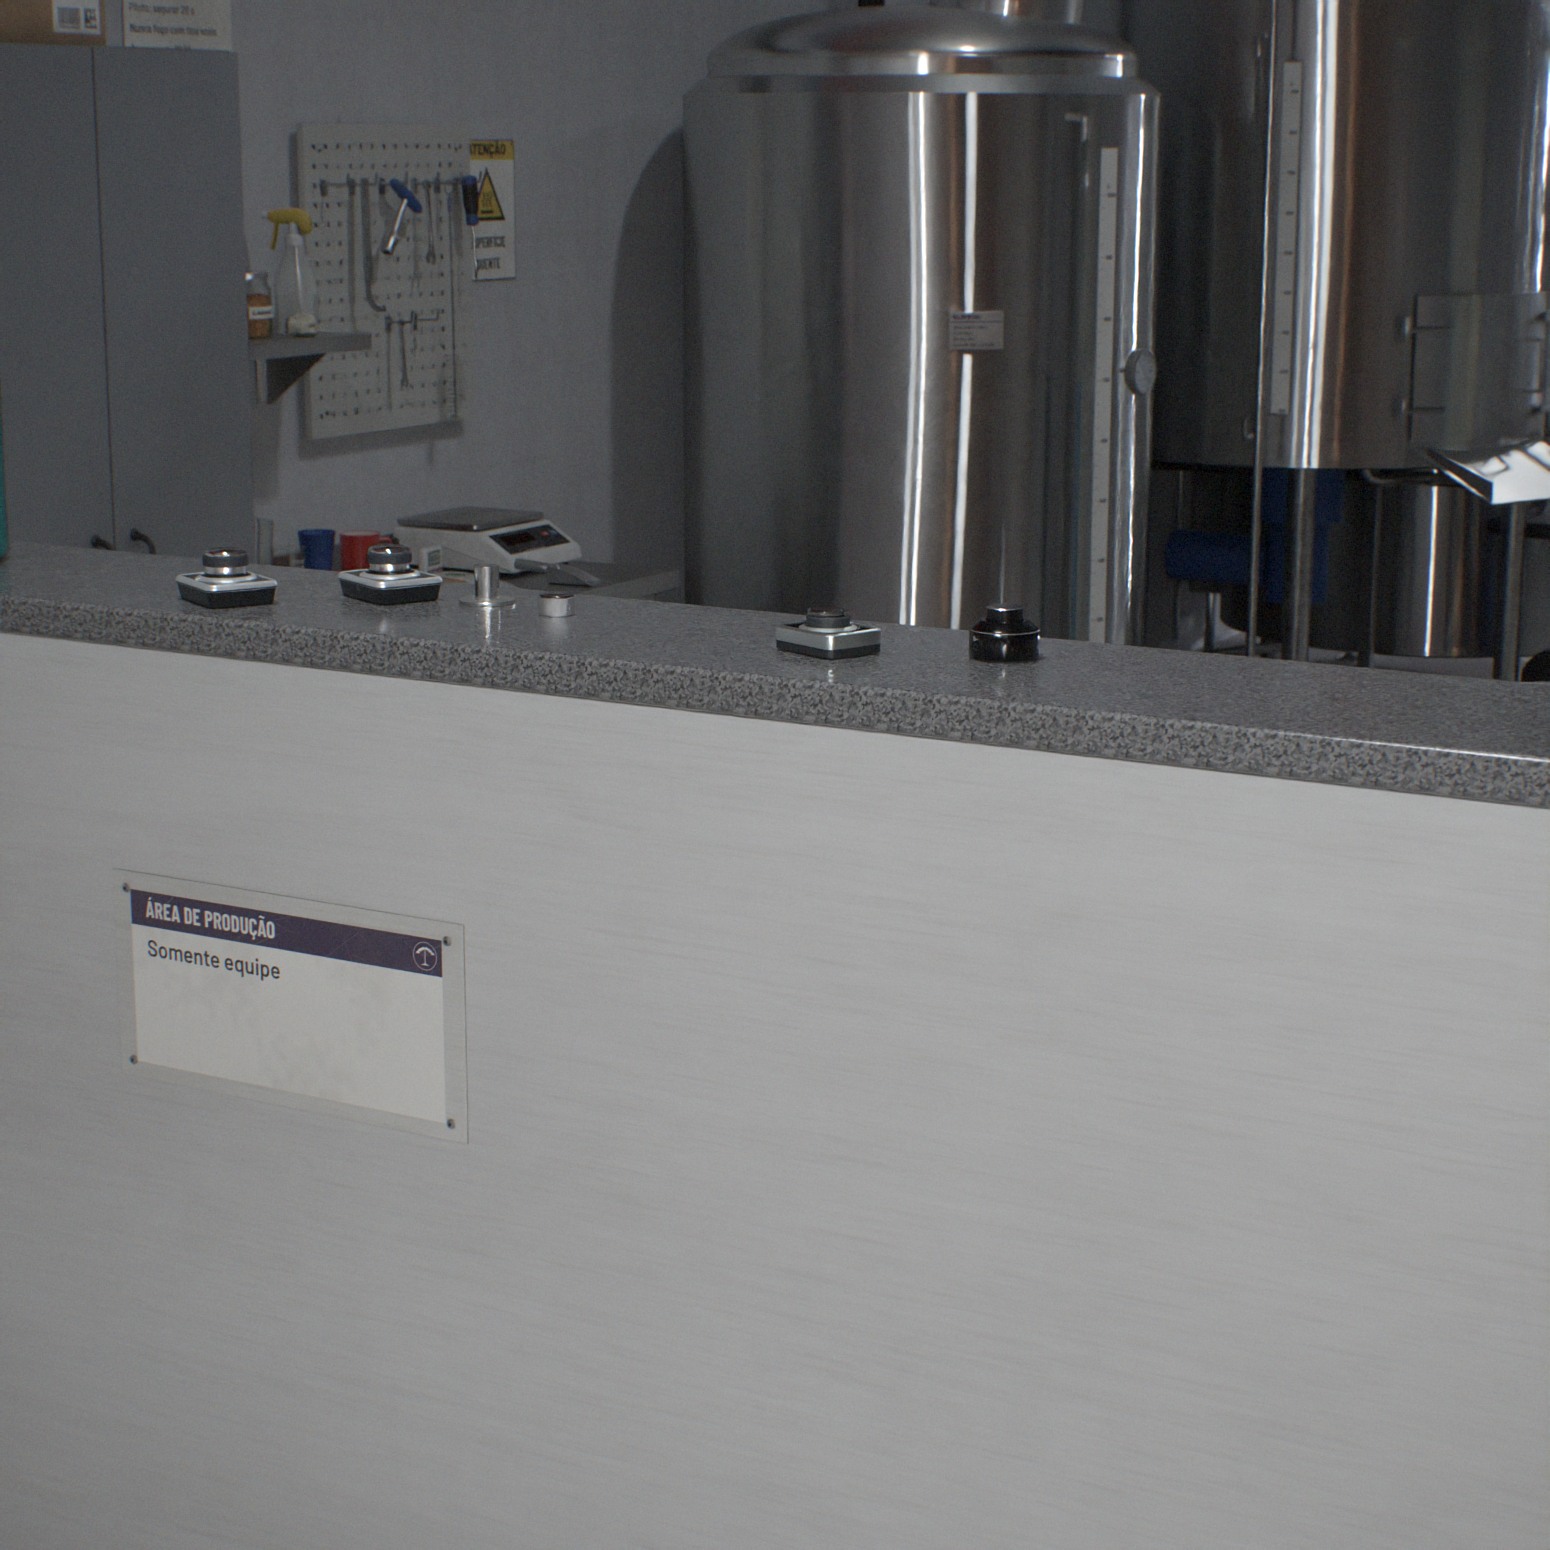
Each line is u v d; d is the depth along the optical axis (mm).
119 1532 2614
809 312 6408
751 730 2130
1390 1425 1978
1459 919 1889
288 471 5922
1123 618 6738
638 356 7002
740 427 6581
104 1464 2607
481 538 5985
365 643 2178
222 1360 2511
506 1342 2350
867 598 6490
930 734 1955
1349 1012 1939
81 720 2457
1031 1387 2114
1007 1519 2144
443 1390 2393
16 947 2544
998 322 6358
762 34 6503
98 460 4837
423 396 6232
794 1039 2160
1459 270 7322
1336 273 7267
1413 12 7143
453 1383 2386
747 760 2136
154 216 4890
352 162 5942
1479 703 1921
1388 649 8974
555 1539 2363
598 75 6728
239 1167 2461
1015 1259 2101
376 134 5999
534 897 2255
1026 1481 2130
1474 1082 1904
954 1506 2165
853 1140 2151
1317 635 9090
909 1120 2124
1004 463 6437
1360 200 7227
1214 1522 2059
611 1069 2249
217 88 4991
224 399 5092
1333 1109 1957
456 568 6119
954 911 2073
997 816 2043
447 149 6211
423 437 6300
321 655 2201
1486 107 7265
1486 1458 1948
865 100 6267
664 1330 2269
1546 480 7415
